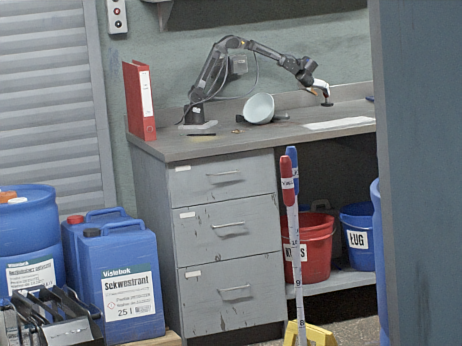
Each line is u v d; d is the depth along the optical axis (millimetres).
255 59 5758
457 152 1826
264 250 5430
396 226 2063
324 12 5999
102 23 5694
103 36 5705
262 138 5344
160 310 5271
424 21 1864
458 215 1851
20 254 5178
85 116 5696
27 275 5194
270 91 5985
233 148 5284
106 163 5720
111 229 5361
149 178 5550
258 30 5917
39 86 5614
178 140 5473
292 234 3101
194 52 5843
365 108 5848
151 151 5394
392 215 2071
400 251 2062
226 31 5872
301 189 6117
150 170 5511
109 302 5194
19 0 5532
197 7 5812
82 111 5686
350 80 6097
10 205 5125
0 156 5602
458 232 1859
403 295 2076
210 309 5402
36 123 5637
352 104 5990
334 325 5692
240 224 5377
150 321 5260
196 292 5370
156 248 5222
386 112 2035
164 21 5730
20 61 5567
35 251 5206
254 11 5896
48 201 5236
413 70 1922
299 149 6079
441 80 1840
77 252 5406
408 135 1971
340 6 6018
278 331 5580
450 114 1829
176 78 5839
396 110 1999
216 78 5685
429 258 1964
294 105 6015
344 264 5905
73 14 5611
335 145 6131
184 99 5867
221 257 5377
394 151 2028
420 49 1889
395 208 2056
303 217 5830
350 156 6164
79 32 5633
